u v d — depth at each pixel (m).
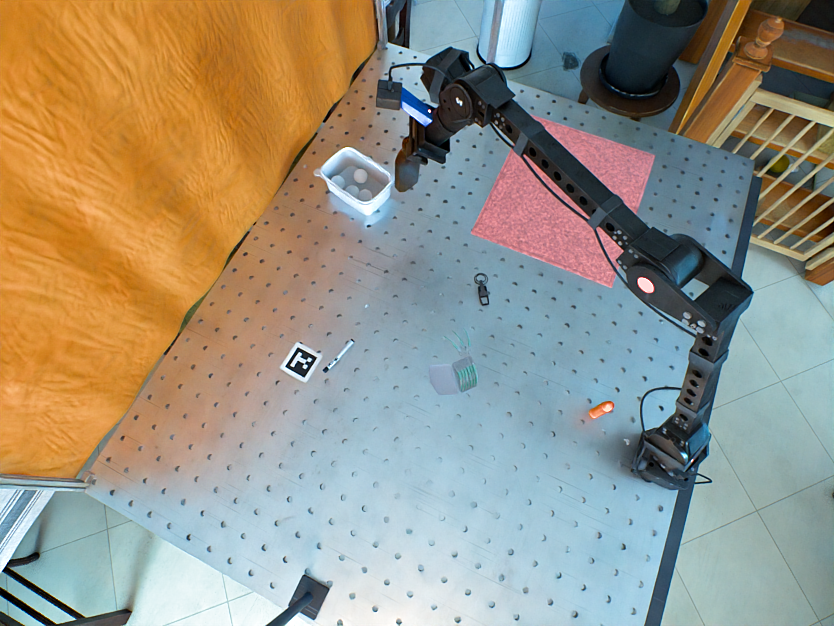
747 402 1.897
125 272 0.895
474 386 1.045
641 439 0.987
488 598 0.890
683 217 1.200
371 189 1.249
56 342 0.803
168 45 0.767
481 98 0.686
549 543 0.923
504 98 0.688
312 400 1.040
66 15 0.612
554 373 1.052
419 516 0.947
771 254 2.151
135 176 0.816
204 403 1.041
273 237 1.199
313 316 1.115
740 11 1.847
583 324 1.095
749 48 1.422
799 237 2.182
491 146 1.297
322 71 1.244
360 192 1.205
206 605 1.663
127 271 0.900
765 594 1.640
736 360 1.965
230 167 1.038
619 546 0.918
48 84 0.623
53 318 0.779
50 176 0.682
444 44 2.702
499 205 1.219
